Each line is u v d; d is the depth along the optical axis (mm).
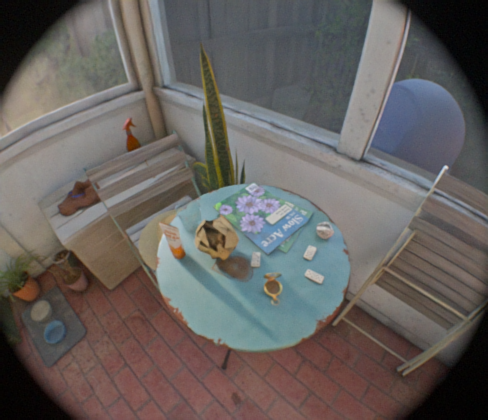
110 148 1439
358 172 805
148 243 1029
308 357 1096
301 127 943
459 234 673
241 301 594
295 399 971
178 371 1065
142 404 957
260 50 862
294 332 538
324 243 714
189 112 1352
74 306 1279
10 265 1188
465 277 647
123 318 1243
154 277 1418
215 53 1018
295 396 980
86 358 1085
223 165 1178
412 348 1083
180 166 1342
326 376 1032
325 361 1079
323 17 2405
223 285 626
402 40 527
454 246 645
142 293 1346
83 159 1339
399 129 888
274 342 524
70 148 1249
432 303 780
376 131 745
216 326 552
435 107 742
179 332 1194
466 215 596
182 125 1485
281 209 804
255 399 978
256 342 525
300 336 531
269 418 923
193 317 568
